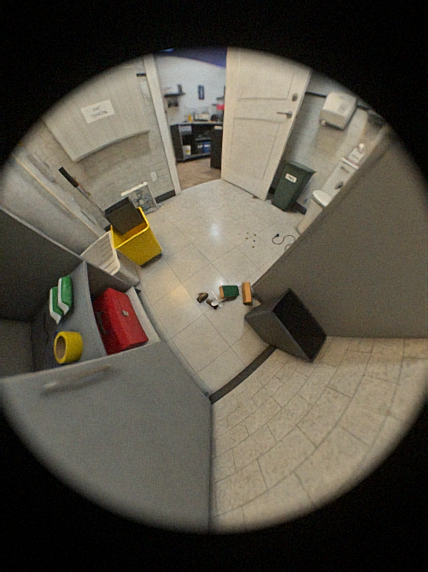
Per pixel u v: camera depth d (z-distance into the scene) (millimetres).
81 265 305
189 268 842
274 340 468
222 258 870
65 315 236
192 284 797
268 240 947
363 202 82
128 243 565
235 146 870
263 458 117
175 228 1002
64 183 374
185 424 231
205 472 116
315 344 313
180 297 765
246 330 688
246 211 1103
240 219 1045
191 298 762
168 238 957
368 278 131
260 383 398
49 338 202
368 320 155
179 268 843
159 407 222
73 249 606
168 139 612
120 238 679
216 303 711
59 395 66
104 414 105
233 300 756
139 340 477
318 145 461
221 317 718
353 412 83
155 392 257
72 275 291
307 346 340
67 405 67
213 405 443
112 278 502
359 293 161
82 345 207
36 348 179
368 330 160
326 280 236
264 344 653
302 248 254
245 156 902
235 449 173
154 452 107
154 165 781
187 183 1410
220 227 996
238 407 342
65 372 96
